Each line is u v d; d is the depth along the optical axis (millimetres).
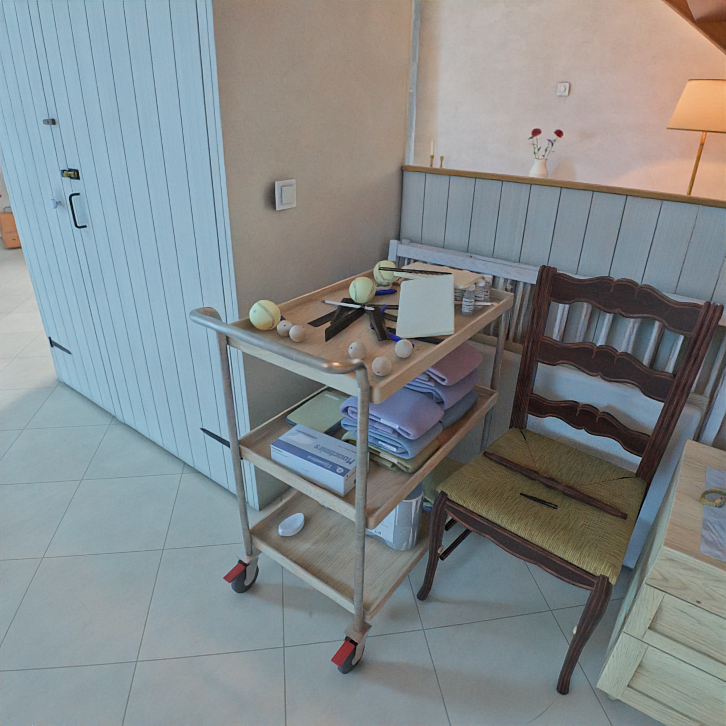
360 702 1209
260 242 1437
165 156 1390
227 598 1473
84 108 1556
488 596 1498
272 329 1223
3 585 1471
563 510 1195
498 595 1501
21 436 2172
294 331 1137
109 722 1139
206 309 1073
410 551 1441
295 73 1353
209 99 1206
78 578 1513
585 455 1390
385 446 1239
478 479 1292
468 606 1466
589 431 1386
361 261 1876
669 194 1411
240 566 1449
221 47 1147
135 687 1220
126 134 1465
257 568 1504
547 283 1341
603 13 3131
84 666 1261
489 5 3526
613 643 1144
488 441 1784
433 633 1385
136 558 1595
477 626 1406
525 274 1661
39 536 1658
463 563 1612
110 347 2071
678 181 3240
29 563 1553
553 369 1608
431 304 1223
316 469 1185
